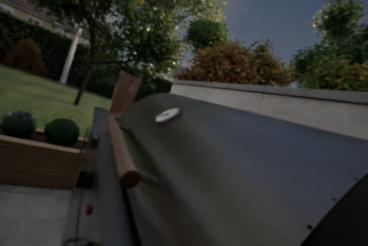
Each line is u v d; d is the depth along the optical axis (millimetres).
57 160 1630
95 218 351
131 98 1378
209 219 191
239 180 206
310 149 210
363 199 173
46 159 1589
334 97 603
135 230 289
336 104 603
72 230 694
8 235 1099
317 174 173
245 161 226
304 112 687
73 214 837
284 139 243
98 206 357
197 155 281
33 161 1548
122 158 279
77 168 1721
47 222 1296
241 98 1000
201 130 339
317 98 654
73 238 499
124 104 1379
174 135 370
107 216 309
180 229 209
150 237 244
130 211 331
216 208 195
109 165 500
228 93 1107
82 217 515
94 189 459
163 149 352
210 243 174
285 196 167
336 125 587
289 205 159
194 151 293
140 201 309
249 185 195
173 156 315
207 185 225
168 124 429
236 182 206
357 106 552
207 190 220
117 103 1356
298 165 191
